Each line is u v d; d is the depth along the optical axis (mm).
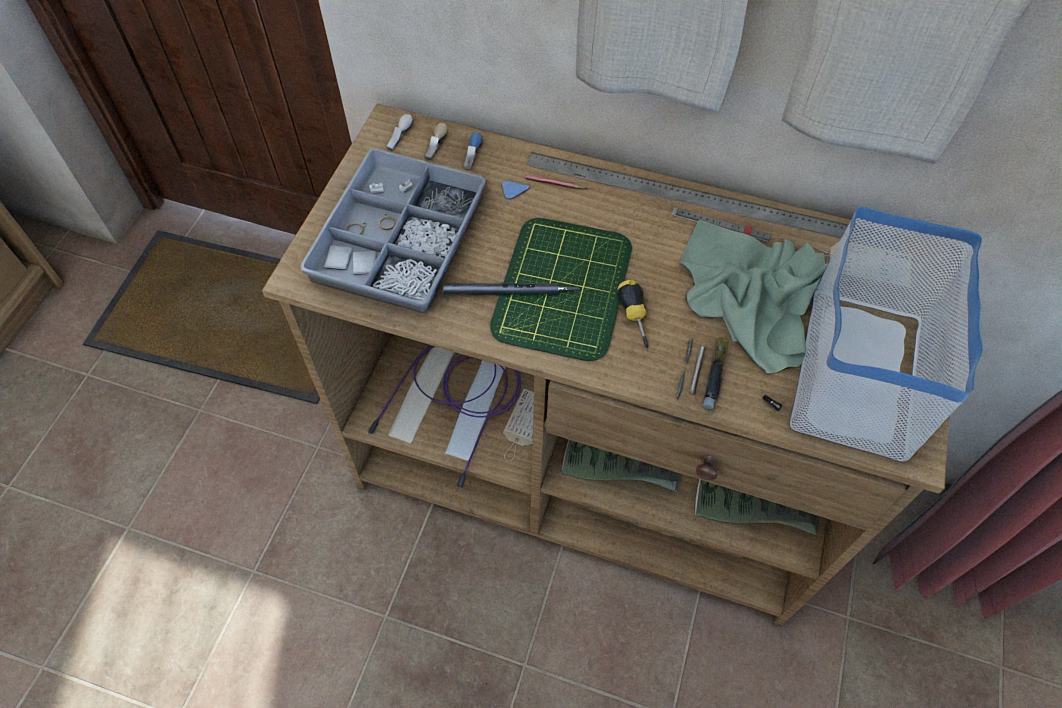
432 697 1693
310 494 1916
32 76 1873
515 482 1616
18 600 1785
